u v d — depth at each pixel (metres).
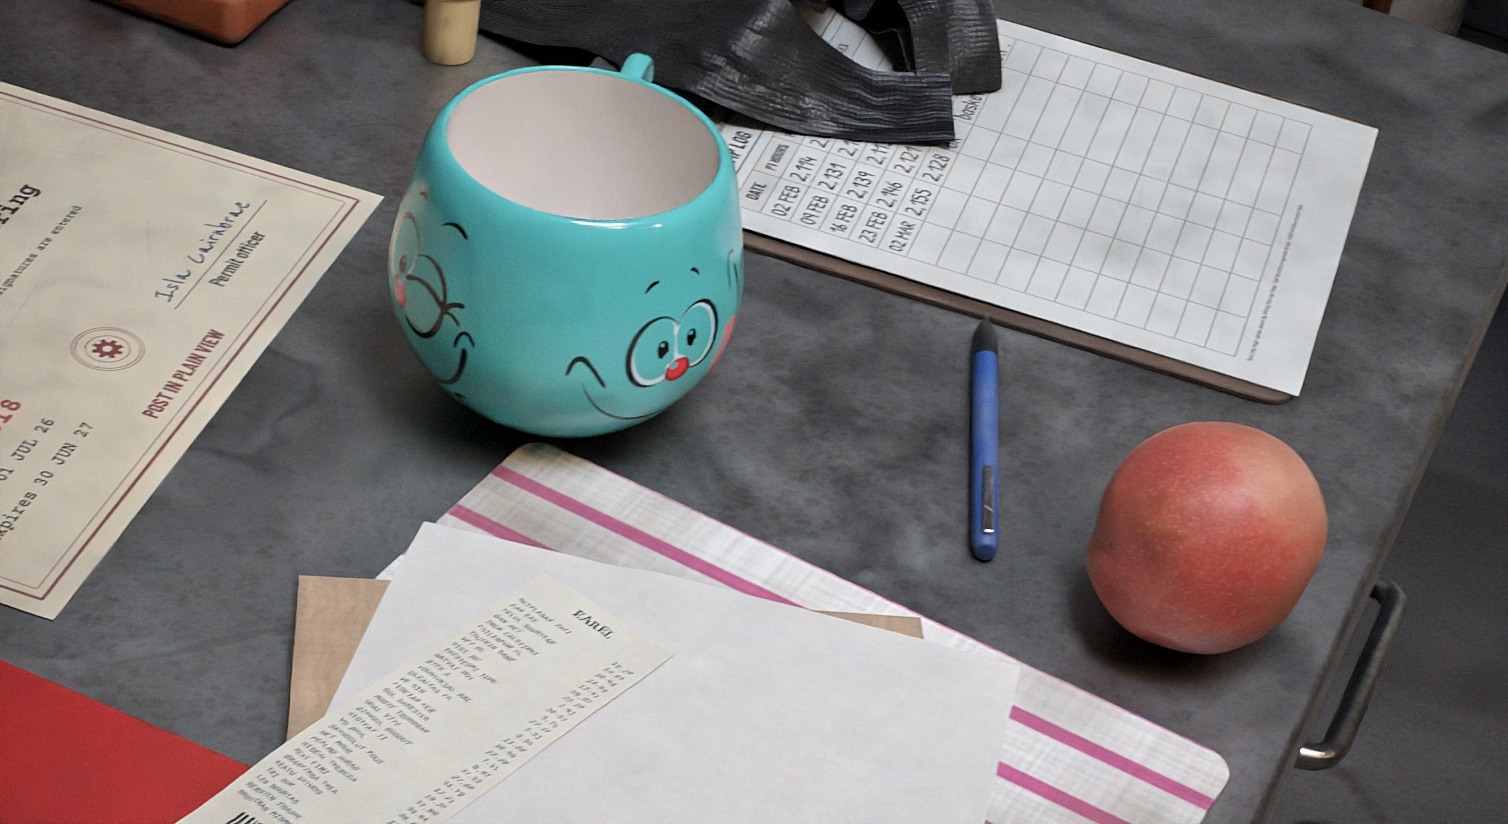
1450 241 1.359
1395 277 1.330
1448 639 2.589
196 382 1.157
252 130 1.292
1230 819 1.055
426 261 1.110
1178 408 1.234
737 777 1.026
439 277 1.106
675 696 1.053
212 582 1.074
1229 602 1.074
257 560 1.086
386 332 1.198
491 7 1.389
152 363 1.162
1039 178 1.341
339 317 1.201
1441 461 2.781
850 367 1.224
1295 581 1.083
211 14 1.328
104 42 1.328
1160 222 1.329
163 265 1.210
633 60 1.204
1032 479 1.185
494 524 1.115
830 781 1.031
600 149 1.182
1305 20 1.493
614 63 1.342
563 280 1.088
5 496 1.092
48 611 1.050
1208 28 1.474
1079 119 1.383
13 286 1.186
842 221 1.293
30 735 1.002
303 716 1.021
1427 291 1.325
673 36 1.340
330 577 1.074
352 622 1.058
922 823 1.022
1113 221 1.324
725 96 1.325
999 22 1.439
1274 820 2.389
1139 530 1.075
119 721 1.013
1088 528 1.167
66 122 1.276
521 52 1.369
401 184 1.277
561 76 1.161
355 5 1.380
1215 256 1.315
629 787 1.017
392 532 1.108
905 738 1.053
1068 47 1.431
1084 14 1.467
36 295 1.184
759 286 1.257
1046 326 1.259
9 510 1.087
